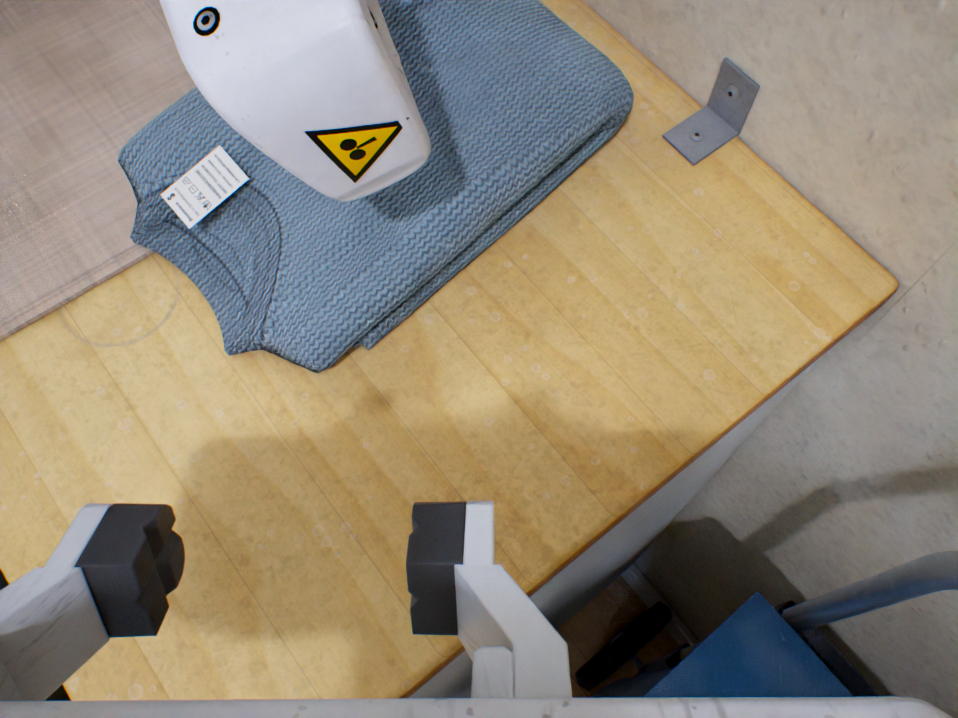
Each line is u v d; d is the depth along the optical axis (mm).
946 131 330
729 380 370
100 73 434
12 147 413
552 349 376
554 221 404
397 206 360
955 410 419
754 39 384
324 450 354
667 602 1069
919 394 435
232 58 217
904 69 329
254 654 320
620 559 729
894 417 463
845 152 379
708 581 888
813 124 385
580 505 346
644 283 391
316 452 354
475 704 103
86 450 353
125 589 137
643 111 434
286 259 360
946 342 397
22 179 405
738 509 712
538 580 334
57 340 374
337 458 353
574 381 369
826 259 398
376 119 238
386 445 355
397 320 370
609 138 412
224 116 225
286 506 344
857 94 355
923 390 430
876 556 568
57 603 132
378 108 234
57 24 447
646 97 438
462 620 138
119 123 420
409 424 360
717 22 397
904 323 413
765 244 401
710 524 786
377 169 258
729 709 102
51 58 437
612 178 416
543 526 342
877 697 104
